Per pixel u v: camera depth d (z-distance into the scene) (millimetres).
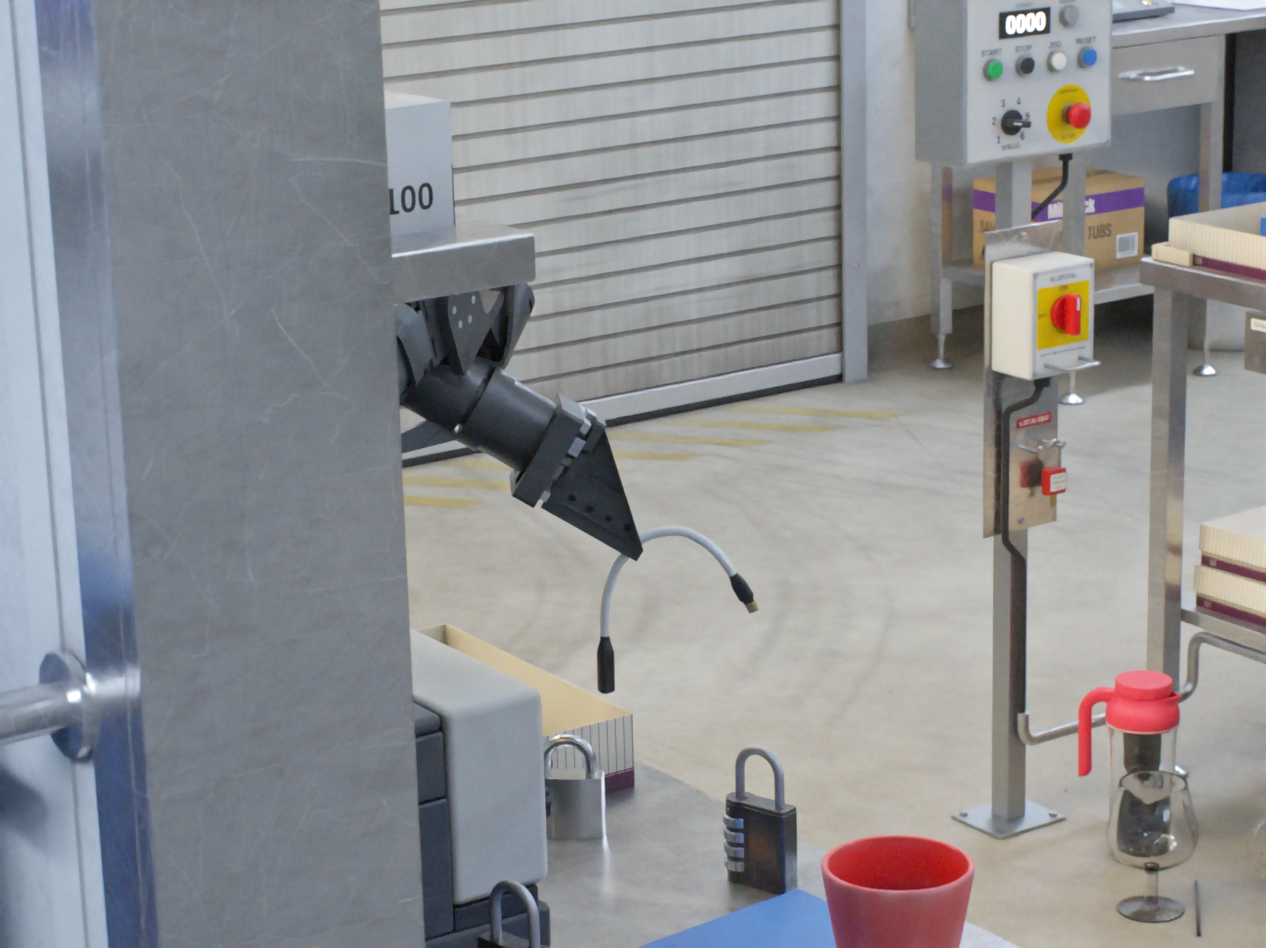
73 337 1248
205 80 1213
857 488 6806
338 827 1323
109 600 1265
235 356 1246
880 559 6288
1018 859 4753
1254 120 8284
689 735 5321
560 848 2503
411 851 1348
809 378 7693
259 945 1313
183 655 1262
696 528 6538
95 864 1339
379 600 1311
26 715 1299
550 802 2304
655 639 5830
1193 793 5000
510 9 6977
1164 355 4879
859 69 7554
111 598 1263
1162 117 8291
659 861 2471
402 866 1347
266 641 1283
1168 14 7577
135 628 1248
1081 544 6353
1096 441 7140
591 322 7288
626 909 2380
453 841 2222
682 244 7392
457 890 2232
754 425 7361
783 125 7504
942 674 5594
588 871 2455
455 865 2227
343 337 1273
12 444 1333
